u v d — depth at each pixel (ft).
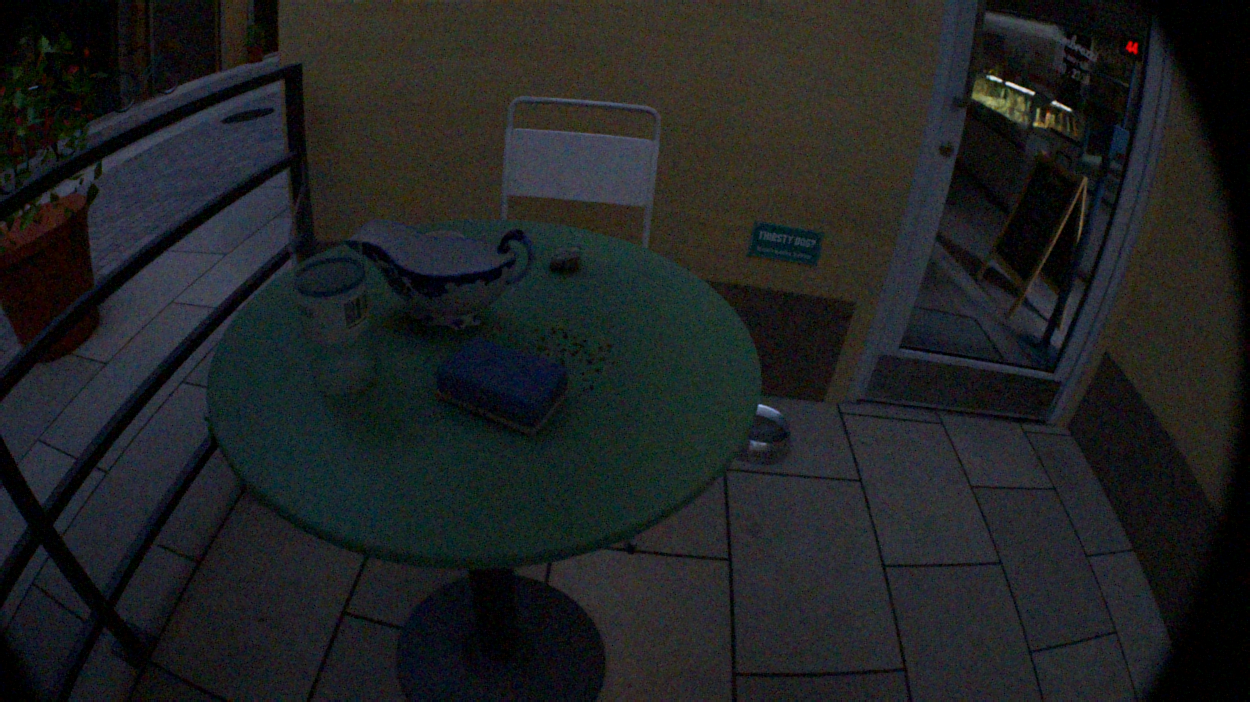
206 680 2.852
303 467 1.448
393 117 4.814
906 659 3.435
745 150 4.681
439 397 1.732
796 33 4.069
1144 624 3.200
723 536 4.437
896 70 4.078
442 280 1.864
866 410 5.872
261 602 3.482
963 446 5.439
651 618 3.794
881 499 4.803
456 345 1.972
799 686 3.330
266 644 3.215
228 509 4.109
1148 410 4.196
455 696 3.109
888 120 4.331
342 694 3.044
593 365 1.938
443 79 4.598
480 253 2.085
